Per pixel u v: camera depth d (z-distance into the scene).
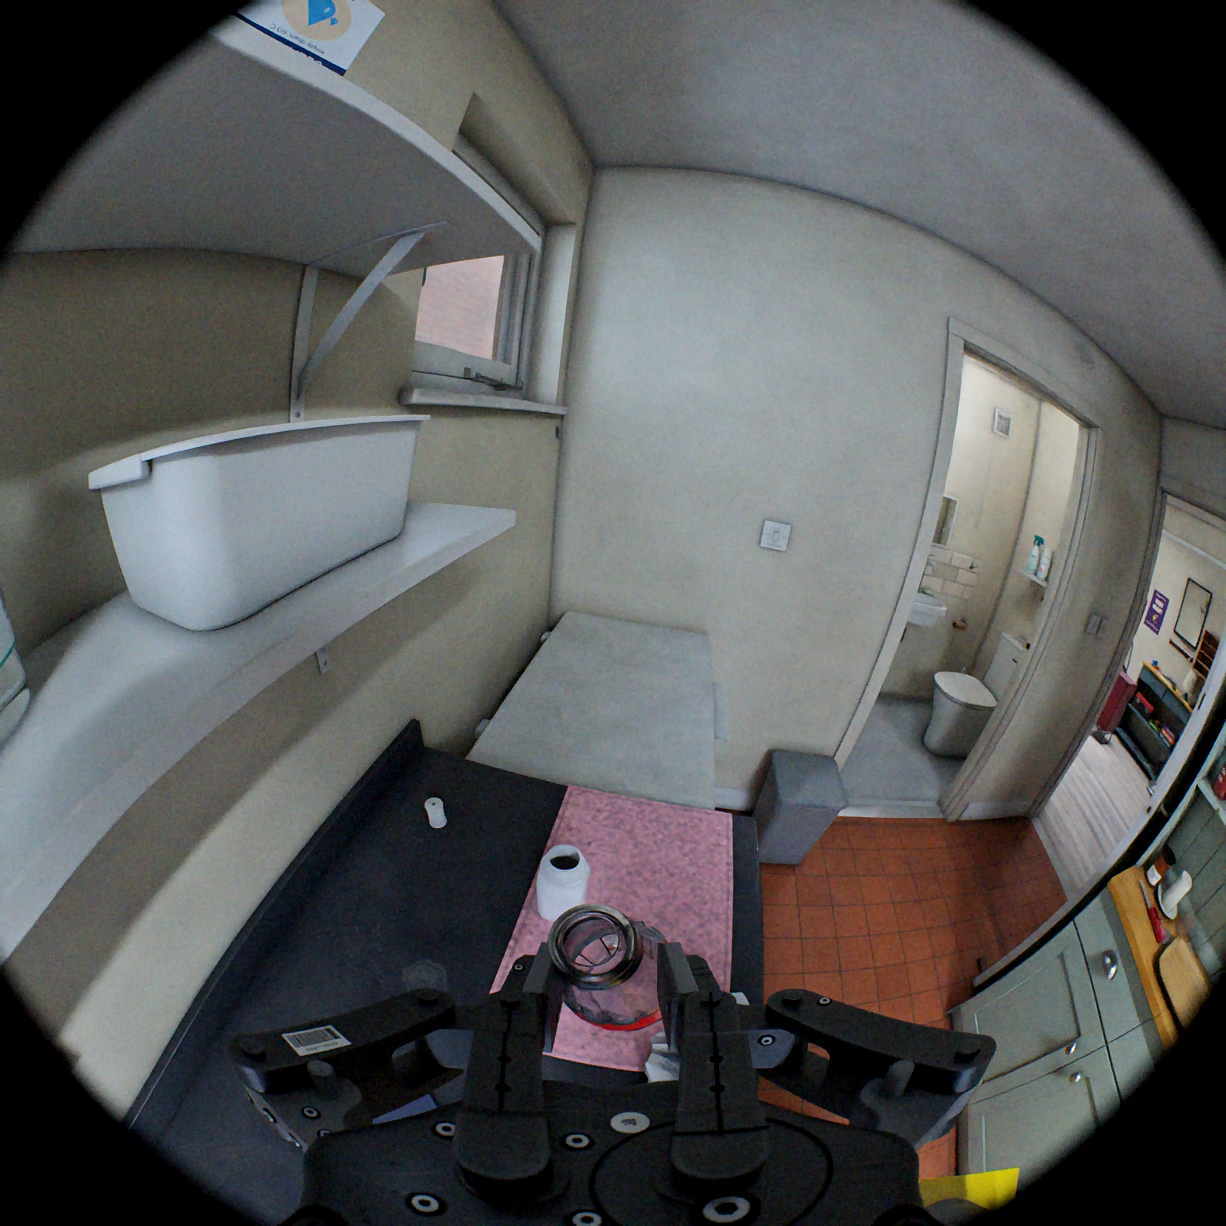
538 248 0.322
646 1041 0.310
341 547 0.248
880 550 1.218
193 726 0.113
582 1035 0.314
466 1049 0.057
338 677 0.497
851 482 1.159
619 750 0.858
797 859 1.437
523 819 0.613
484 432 0.785
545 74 0.373
